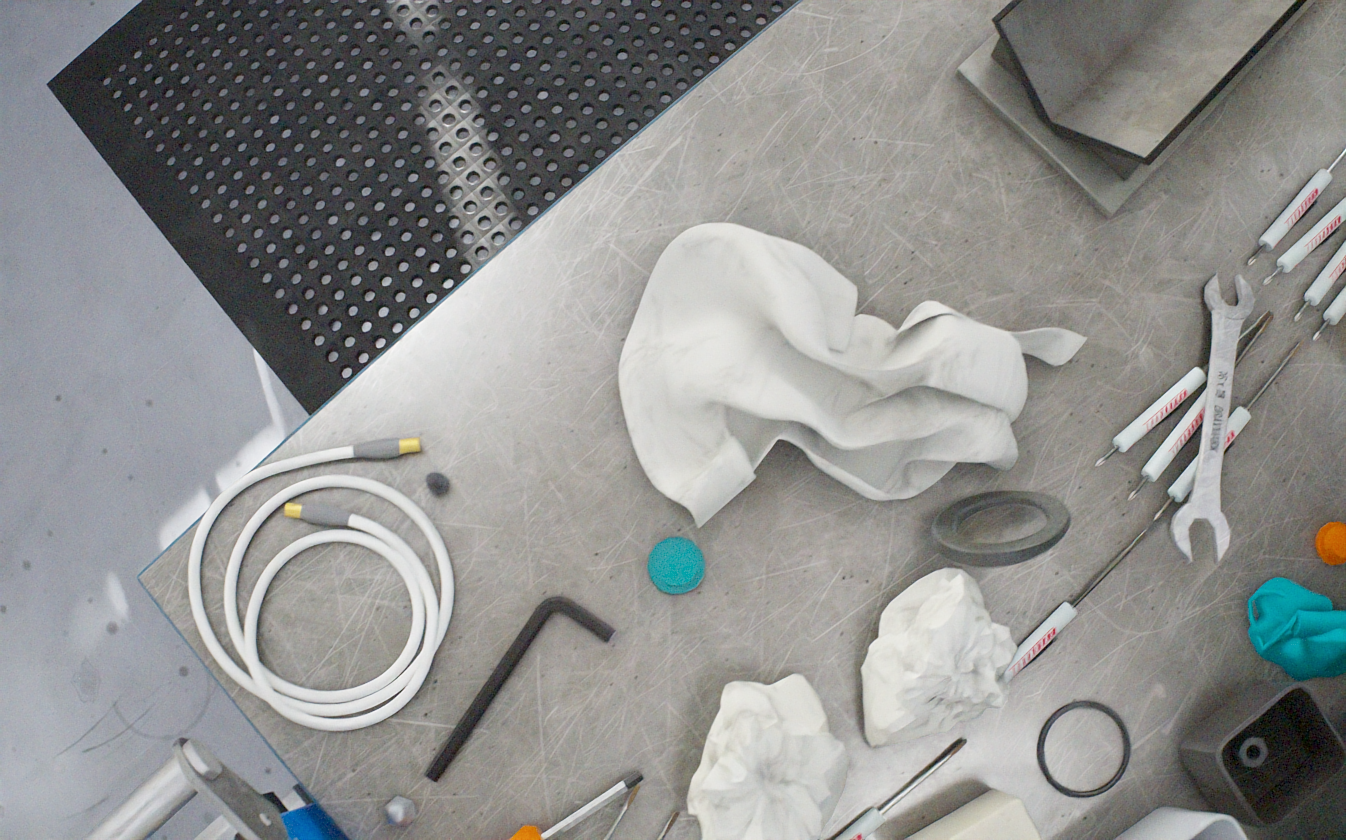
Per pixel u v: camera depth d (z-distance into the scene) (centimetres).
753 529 81.5
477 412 82.9
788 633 80.4
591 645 80.3
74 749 166.9
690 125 86.2
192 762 67.2
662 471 81.0
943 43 87.1
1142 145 78.7
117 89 183.1
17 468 173.8
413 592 80.3
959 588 74.6
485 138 180.4
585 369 83.3
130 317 177.4
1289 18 80.1
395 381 83.3
